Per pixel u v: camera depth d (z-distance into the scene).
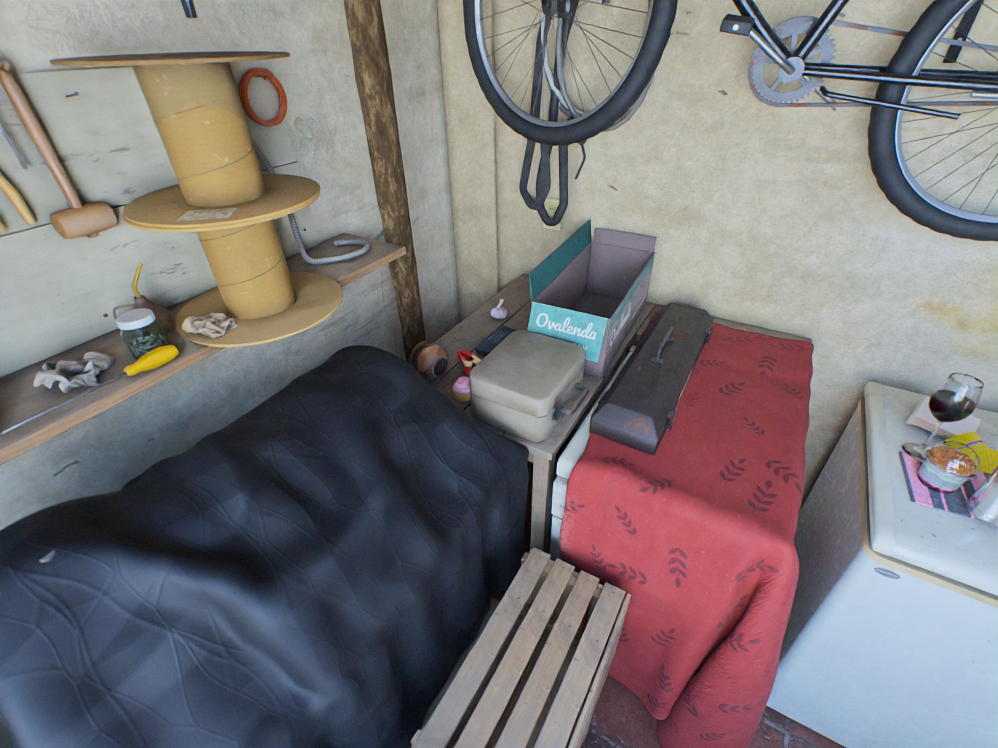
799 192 1.395
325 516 0.792
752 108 1.349
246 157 0.936
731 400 1.315
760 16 1.089
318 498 0.809
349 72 1.402
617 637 1.104
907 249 1.337
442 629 1.051
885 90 1.072
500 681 0.939
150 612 0.639
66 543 0.617
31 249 0.898
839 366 1.587
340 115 1.418
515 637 1.006
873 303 1.445
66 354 0.981
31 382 0.903
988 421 1.297
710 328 1.507
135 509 0.730
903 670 1.160
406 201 1.435
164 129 0.863
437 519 0.951
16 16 0.811
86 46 0.897
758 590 0.999
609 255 1.752
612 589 1.090
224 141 0.891
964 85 0.990
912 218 1.204
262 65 1.165
